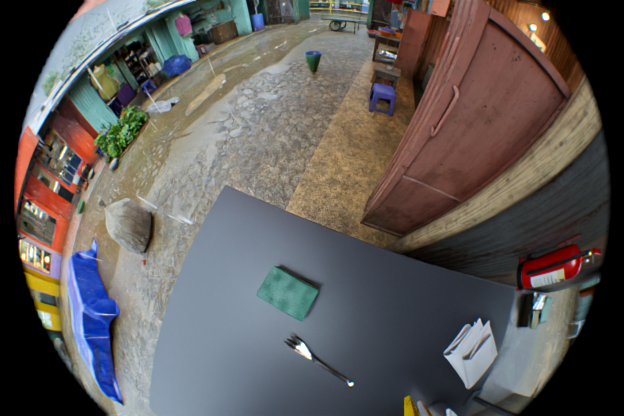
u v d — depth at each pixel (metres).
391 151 1.425
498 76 0.144
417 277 0.300
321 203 1.229
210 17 3.749
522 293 0.643
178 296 0.287
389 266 0.317
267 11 4.325
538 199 0.173
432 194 0.585
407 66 1.961
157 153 1.642
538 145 0.114
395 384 0.188
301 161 1.412
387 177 0.701
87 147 1.574
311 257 0.334
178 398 0.127
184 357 0.211
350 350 0.244
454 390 0.128
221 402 0.159
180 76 2.984
